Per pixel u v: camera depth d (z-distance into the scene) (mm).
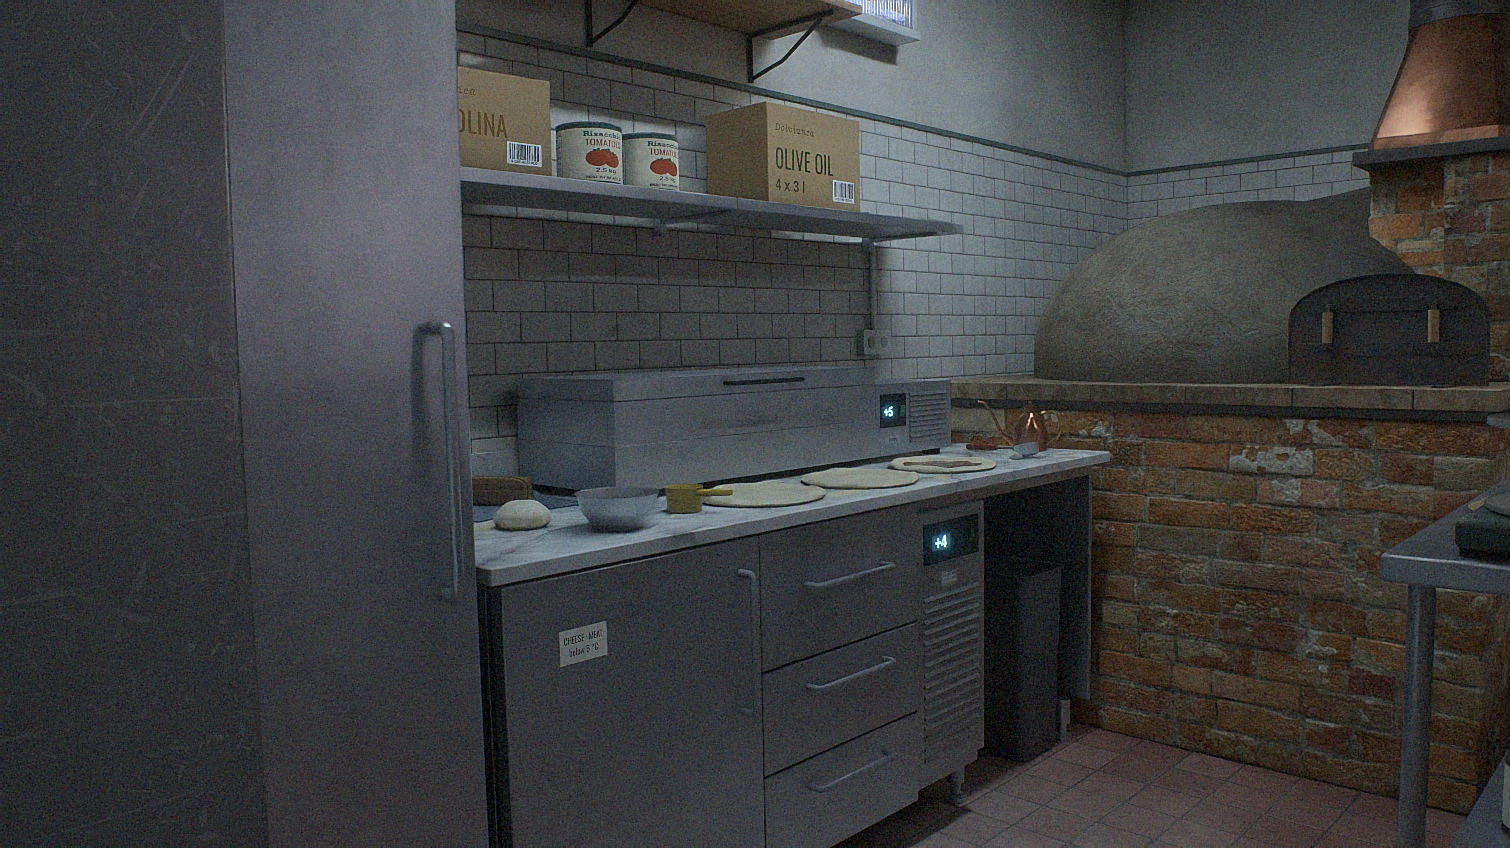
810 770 2280
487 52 2561
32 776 275
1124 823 2716
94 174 281
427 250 1572
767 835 2190
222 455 308
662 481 2447
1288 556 2952
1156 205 4938
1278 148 4550
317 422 1462
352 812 1516
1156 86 4904
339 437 1486
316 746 1475
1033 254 4428
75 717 282
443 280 1593
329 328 1470
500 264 2611
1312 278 3119
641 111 2909
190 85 297
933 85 3893
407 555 1566
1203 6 4727
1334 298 2919
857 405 2947
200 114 300
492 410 2609
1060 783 2979
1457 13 3157
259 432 1406
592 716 1848
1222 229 3349
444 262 1593
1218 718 3116
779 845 2218
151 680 296
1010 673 3125
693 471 2515
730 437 2599
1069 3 4599
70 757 281
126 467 289
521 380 2582
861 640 2396
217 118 303
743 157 2903
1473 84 3023
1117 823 2717
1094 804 2833
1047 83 4483
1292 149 4510
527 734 1753
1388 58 4227
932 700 2636
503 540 1936
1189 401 3104
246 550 314
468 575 1641
